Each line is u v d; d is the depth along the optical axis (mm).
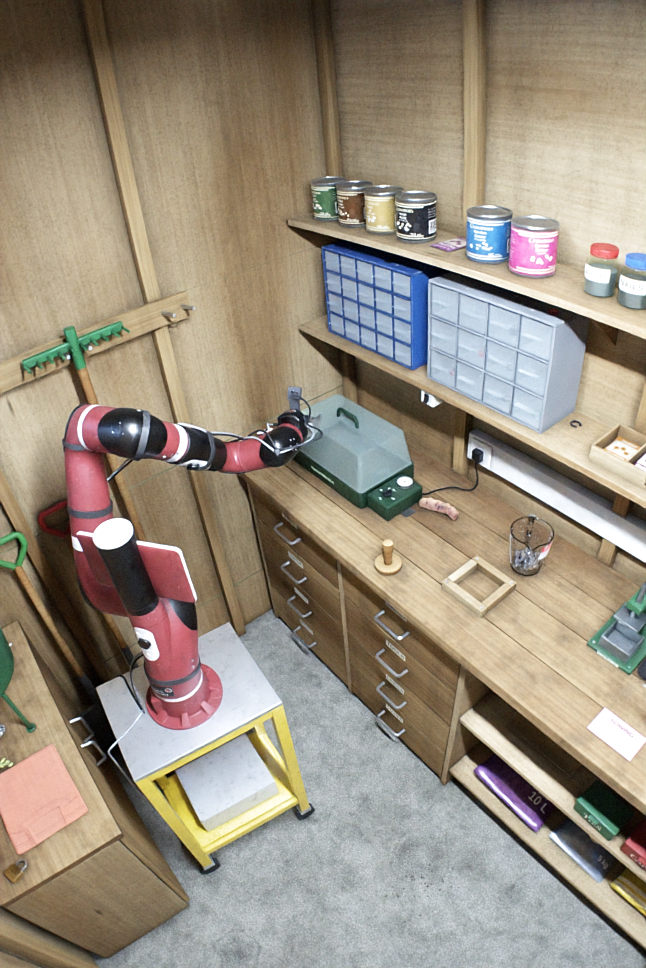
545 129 1253
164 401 1942
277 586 2546
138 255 1612
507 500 1979
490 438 1886
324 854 1907
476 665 1462
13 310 1499
